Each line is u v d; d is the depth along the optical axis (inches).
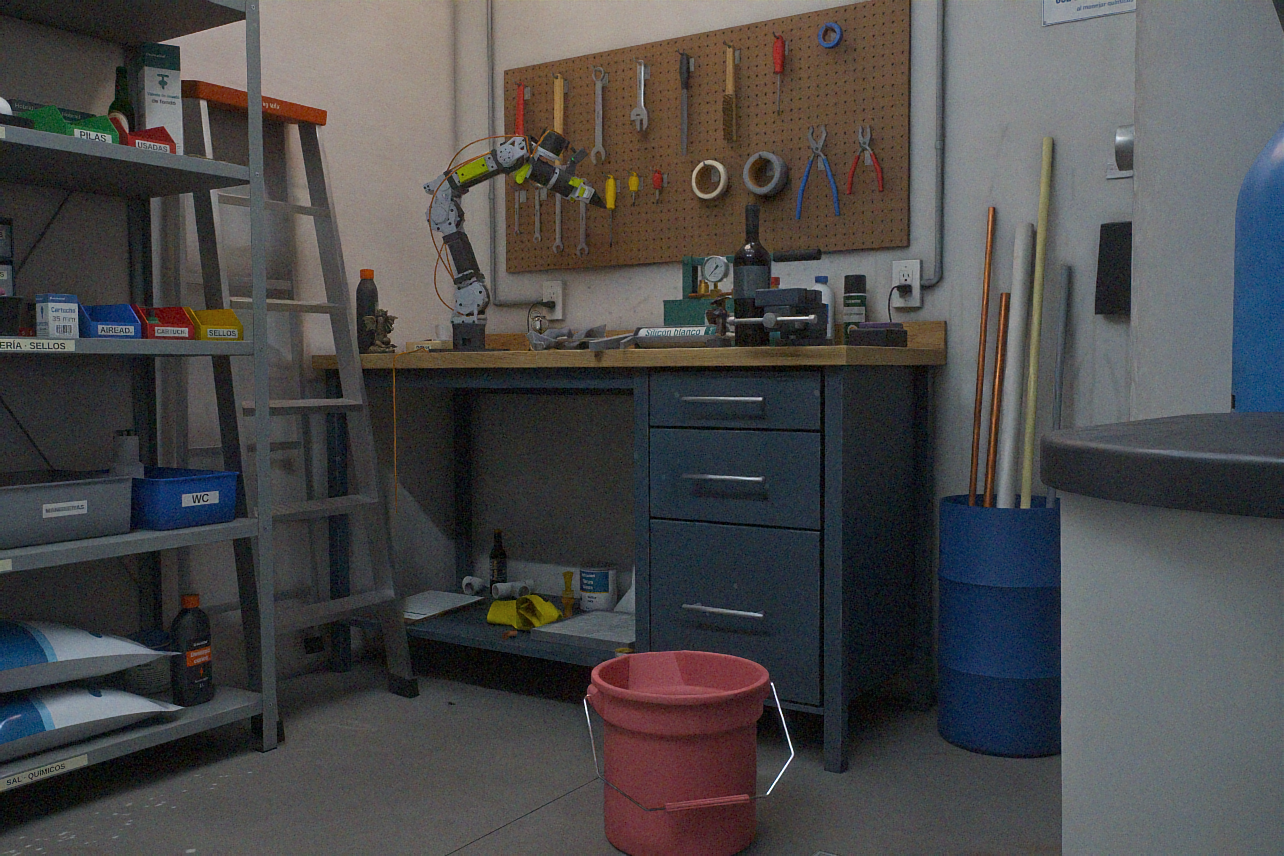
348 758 100.29
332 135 129.45
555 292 137.65
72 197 104.43
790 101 119.90
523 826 85.11
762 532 98.55
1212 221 54.00
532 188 139.01
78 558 87.16
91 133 89.48
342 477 127.87
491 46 141.53
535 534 142.24
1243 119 52.54
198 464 116.11
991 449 106.47
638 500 105.39
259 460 100.67
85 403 105.97
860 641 101.71
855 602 100.54
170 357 113.16
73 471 98.81
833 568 95.10
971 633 100.16
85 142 86.77
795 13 119.78
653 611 105.09
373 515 119.86
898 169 113.90
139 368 110.15
